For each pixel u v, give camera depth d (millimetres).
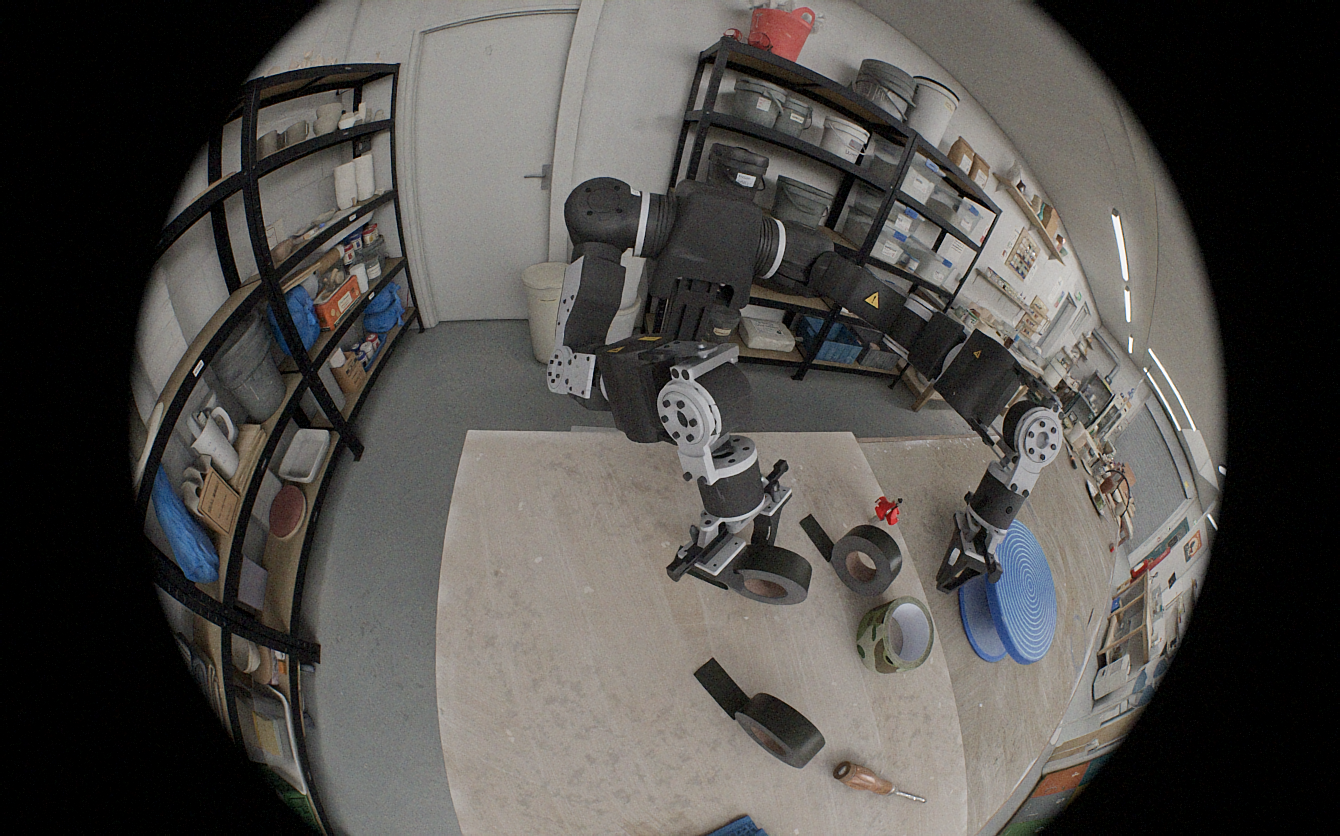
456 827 311
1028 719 195
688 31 863
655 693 267
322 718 351
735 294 466
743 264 429
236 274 341
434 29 489
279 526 615
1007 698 249
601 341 430
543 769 183
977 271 2137
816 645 325
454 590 285
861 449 597
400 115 808
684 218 373
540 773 179
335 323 930
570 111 1113
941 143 1275
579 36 791
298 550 642
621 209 366
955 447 688
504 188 1416
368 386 1249
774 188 1623
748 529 421
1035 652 227
